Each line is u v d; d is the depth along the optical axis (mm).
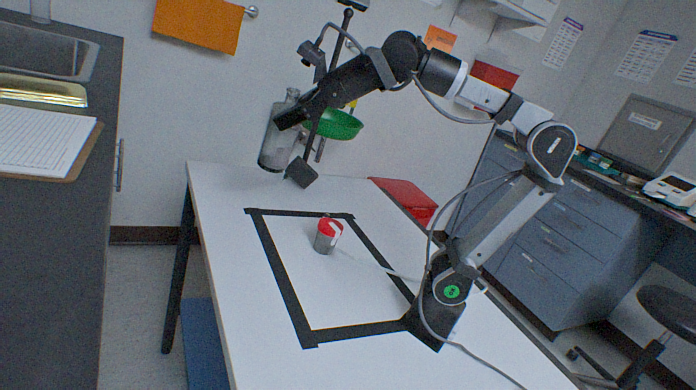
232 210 878
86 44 1091
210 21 1350
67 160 519
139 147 1538
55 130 580
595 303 2091
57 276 355
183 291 1584
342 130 1483
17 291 328
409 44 506
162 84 1456
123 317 1384
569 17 2208
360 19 1666
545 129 521
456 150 2371
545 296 2073
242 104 1631
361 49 536
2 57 1032
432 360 658
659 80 2186
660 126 2149
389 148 2122
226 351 554
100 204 469
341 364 587
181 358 1314
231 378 523
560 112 2635
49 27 1118
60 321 316
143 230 1726
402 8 1725
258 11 1467
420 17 1788
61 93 690
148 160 1580
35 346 292
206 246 734
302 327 629
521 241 2214
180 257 1134
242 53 1525
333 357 594
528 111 532
